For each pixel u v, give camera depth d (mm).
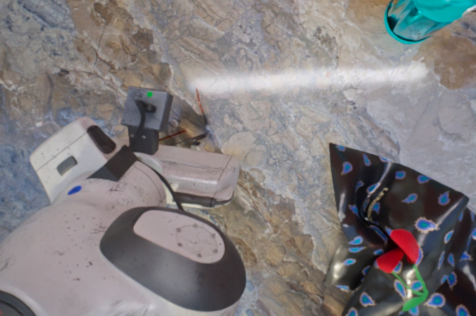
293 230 582
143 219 336
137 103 415
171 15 598
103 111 590
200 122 590
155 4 599
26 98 591
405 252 498
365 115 591
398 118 591
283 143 589
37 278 277
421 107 592
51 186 409
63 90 592
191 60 595
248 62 595
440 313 546
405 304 510
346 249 531
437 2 434
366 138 590
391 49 597
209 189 464
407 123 591
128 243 311
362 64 595
